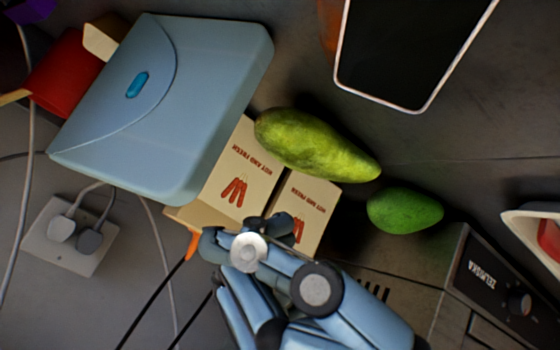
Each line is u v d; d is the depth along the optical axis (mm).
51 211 521
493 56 219
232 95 262
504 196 360
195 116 264
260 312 160
